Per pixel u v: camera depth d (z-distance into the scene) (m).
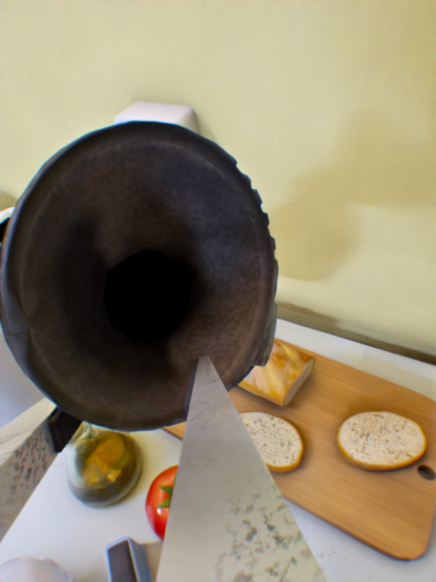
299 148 0.377
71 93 0.457
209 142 0.118
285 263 0.497
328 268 0.470
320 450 0.405
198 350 0.144
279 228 0.460
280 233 0.465
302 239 0.456
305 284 0.507
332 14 0.290
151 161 0.117
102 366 0.120
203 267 0.154
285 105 0.354
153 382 0.128
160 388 0.127
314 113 0.347
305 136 0.366
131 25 0.365
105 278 0.148
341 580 0.343
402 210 0.375
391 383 0.448
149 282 0.233
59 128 0.507
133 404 0.117
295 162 0.390
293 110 0.354
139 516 0.395
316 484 0.384
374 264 0.435
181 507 0.059
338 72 0.315
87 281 0.130
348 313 0.510
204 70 0.365
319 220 0.426
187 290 0.168
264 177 0.419
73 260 0.117
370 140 0.342
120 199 0.122
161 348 0.147
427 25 0.270
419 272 0.416
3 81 0.493
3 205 0.719
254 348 0.138
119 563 0.323
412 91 0.302
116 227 0.132
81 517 0.401
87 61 0.415
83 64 0.420
